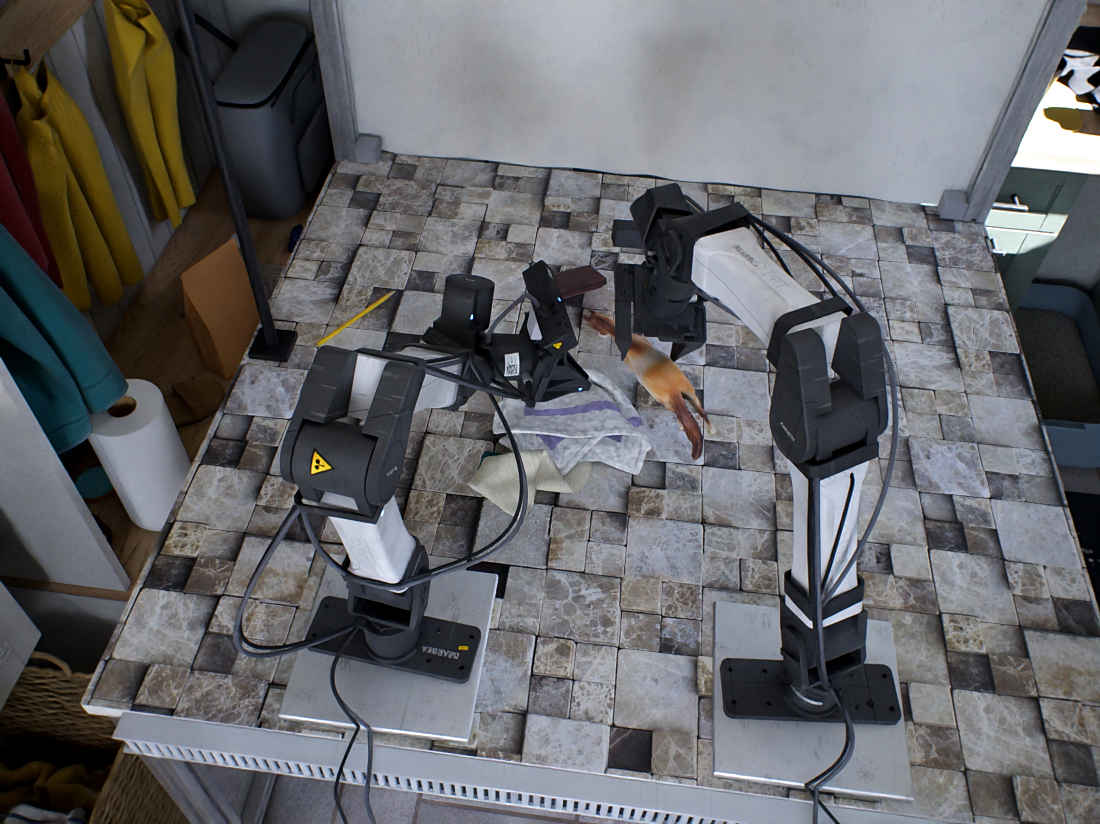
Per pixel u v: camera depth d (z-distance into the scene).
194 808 1.378
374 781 1.062
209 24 2.155
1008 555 1.241
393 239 1.634
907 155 1.673
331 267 1.581
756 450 1.347
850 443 0.884
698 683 1.112
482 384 0.901
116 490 1.602
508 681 1.107
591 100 1.679
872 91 1.599
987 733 1.081
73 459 1.762
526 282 1.113
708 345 1.484
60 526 1.448
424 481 1.294
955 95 1.581
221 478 1.288
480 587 1.175
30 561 1.546
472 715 1.067
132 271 1.839
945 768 1.053
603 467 1.319
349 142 1.746
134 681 1.094
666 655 1.134
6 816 1.567
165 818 1.670
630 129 1.707
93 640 1.746
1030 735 1.081
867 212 1.722
